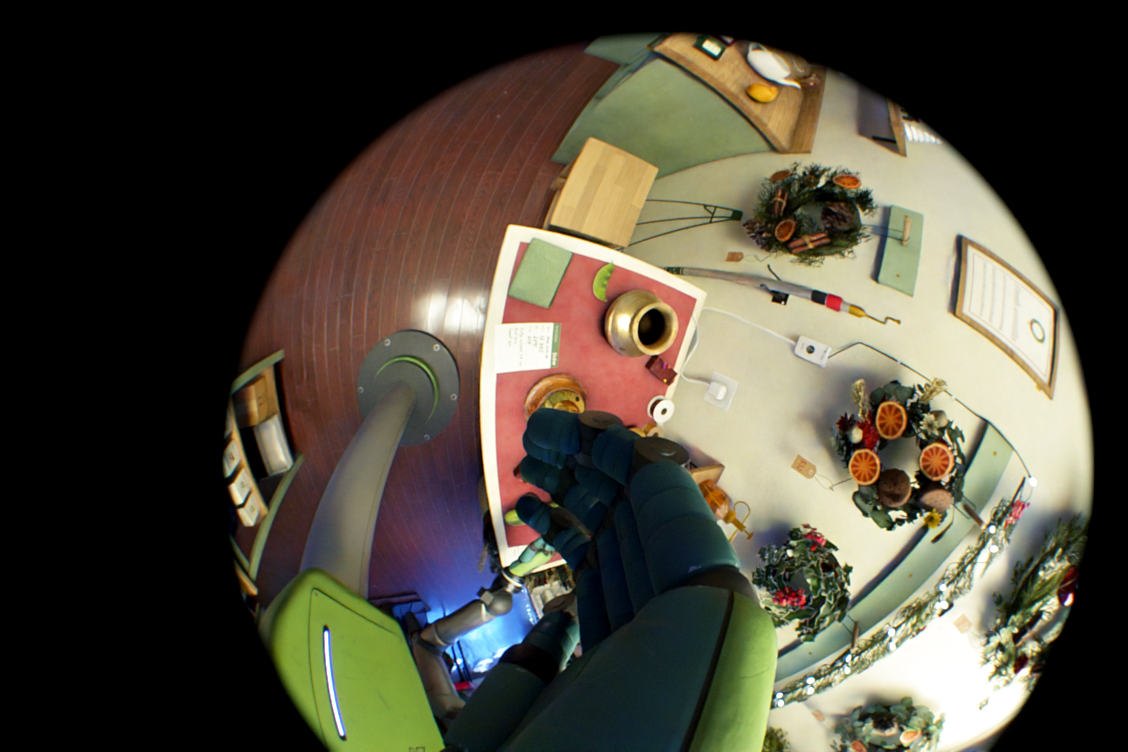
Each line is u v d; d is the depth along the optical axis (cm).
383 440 37.7
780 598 42.6
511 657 5.4
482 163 27.2
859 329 33.7
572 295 39.8
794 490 50.9
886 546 34.7
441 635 35.7
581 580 8.8
